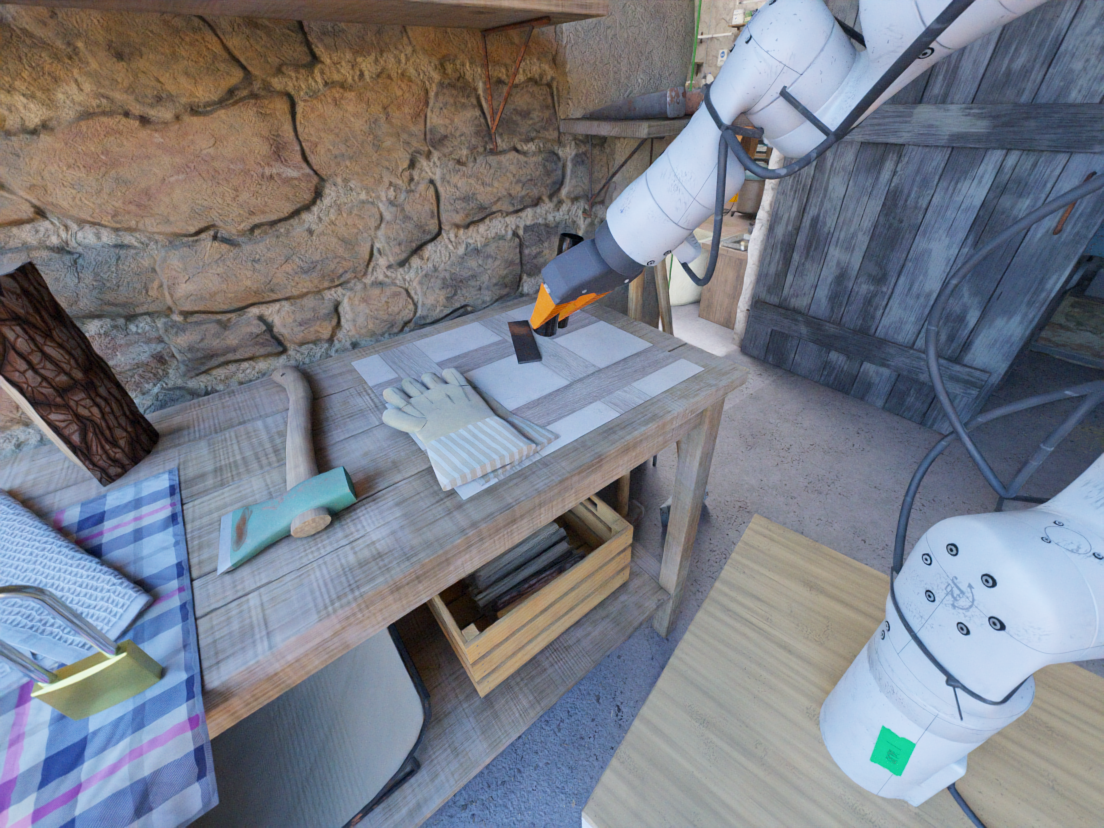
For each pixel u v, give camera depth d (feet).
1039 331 6.700
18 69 1.579
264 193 2.101
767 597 1.959
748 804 1.404
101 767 0.997
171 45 1.737
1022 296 4.725
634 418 1.998
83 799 0.951
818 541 4.553
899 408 6.081
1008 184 4.495
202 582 1.382
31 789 0.973
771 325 7.002
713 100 1.083
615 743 3.205
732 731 1.560
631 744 1.537
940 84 4.598
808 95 0.992
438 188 2.600
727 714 1.602
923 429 5.947
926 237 5.154
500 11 1.824
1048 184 4.294
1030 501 1.061
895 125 4.936
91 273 1.880
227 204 2.035
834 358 6.505
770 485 5.199
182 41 1.752
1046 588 0.839
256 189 2.074
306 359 2.590
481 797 2.984
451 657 3.082
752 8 20.909
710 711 1.611
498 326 2.805
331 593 1.338
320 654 1.445
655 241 1.349
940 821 1.364
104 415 1.713
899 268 5.469
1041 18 3.966
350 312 2.614
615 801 1.417
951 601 0.987
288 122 2.062
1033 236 4.499
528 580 3.038
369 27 2.107
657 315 4.434
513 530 1.803
